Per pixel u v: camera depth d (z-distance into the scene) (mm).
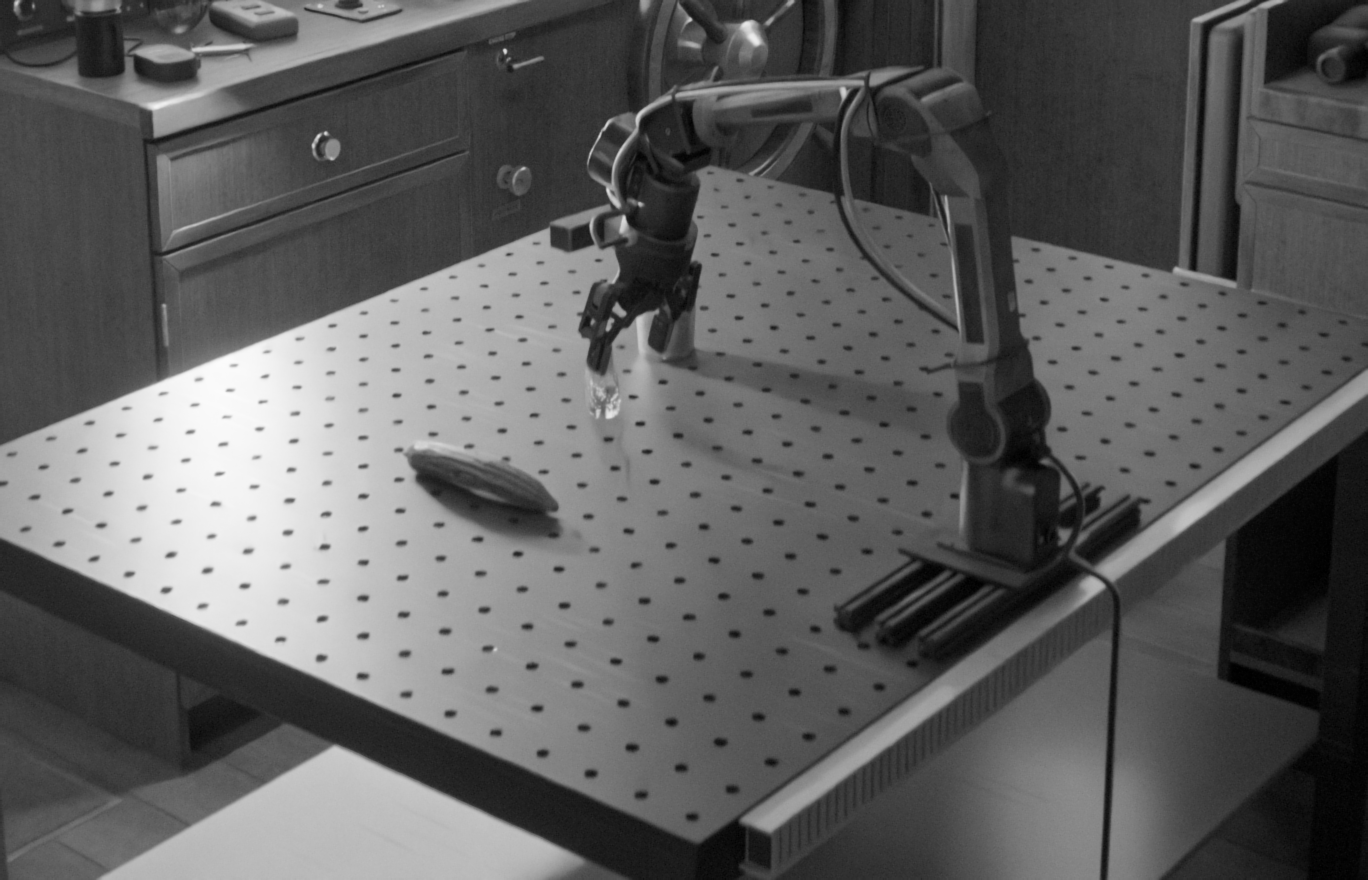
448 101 3638
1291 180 3308
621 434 2697
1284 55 3360
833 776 2054
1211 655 3738
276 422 2737
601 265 3190
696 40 4015
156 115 3224
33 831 3320
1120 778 2979
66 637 3586
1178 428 2691
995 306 2309
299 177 3439
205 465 2634
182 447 2677
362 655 2248
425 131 3612
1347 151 3249
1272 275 3355
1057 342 2926
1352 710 3032
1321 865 3101
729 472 2603
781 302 3060
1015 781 2977
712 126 2470
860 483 2574
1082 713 3123
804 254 3219
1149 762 3011
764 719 2135
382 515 2517
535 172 3835
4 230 3482
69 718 3605
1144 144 4190
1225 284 3439
